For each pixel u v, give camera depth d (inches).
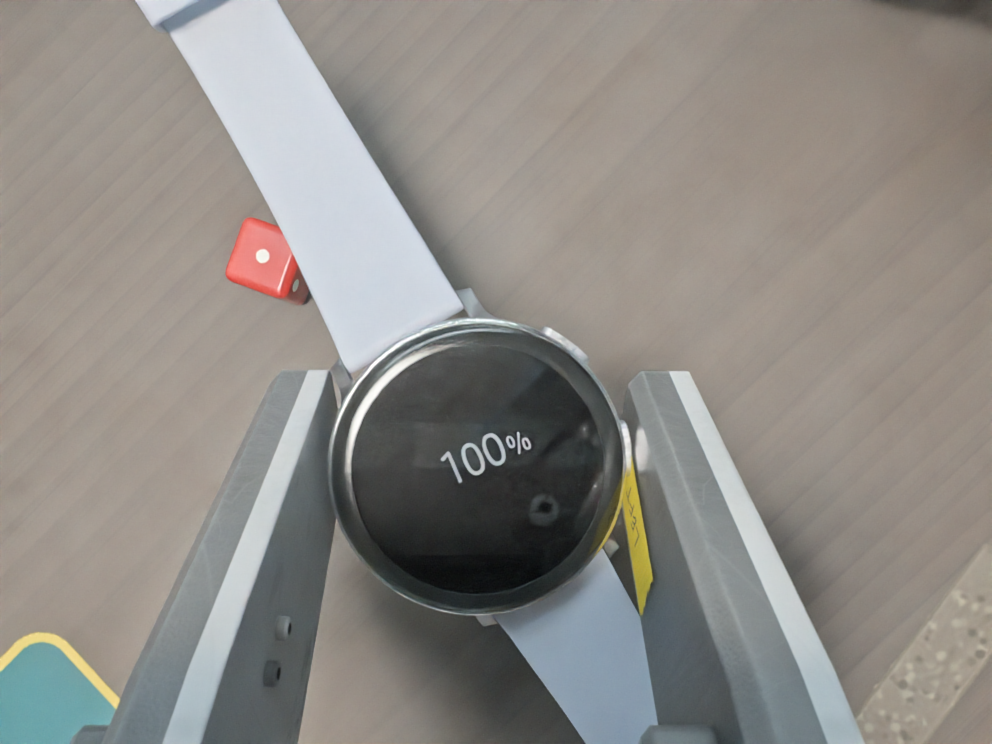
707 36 6.46
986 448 6.25
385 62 6.63
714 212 6.43
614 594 4.20
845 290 6.34
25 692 6.69
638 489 3.69
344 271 4.15
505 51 6.57
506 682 6.44
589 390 3.64
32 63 6.83
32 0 6.85
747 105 6.43
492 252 6.54
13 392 6.77
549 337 3.67
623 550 6.41
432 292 3.94
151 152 6.74
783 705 2.23
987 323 6.27
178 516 6.65
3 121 6.84
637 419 3.72
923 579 6.25
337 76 6.66
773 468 6.35
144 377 6.70
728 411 6.38
